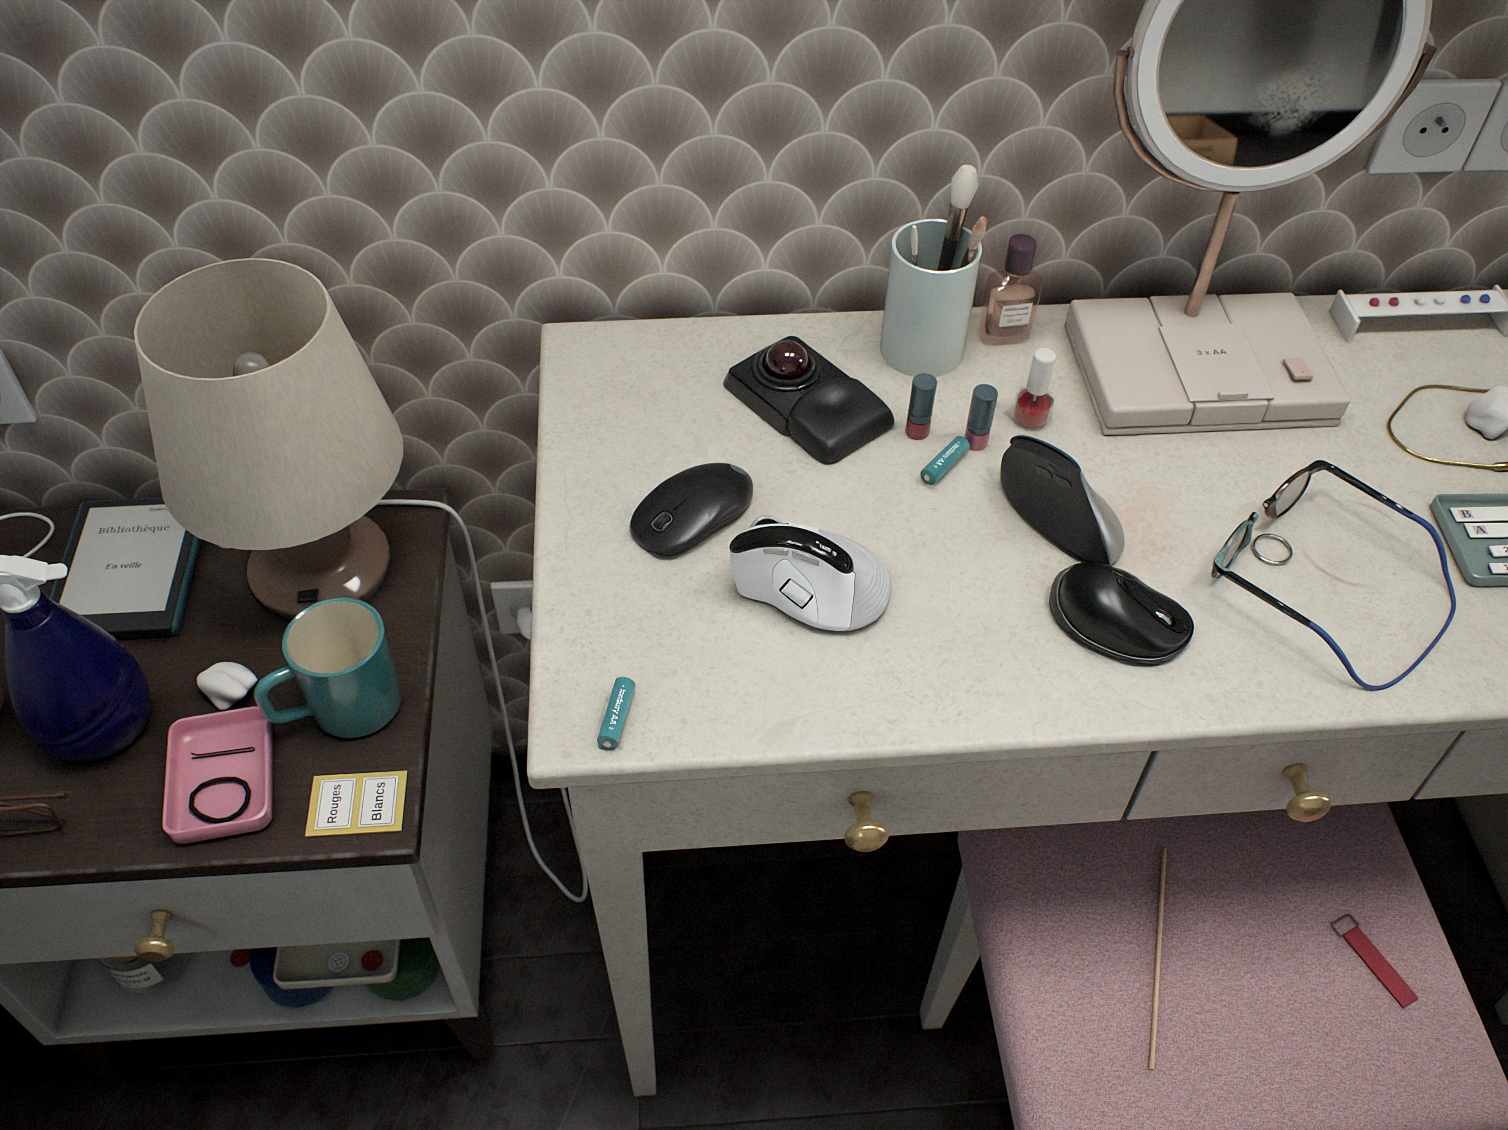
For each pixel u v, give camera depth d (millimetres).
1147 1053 1060
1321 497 1044
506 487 1338
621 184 1084
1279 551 1007
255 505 1037
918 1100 1485
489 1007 1543
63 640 1016
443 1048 1511
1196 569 994
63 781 1085
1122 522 1023
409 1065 1498
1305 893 1153
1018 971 1103
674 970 1577
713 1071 1501
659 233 1123
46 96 983
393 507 1287
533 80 1008
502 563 1425
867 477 1048
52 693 1025
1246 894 1152
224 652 1172
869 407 1071
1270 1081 1047
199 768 1092
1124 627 921
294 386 994
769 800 951
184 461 1021
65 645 1017
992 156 1092
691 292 1173
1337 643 951
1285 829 1193
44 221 1063
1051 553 1001
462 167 1059
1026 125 1073
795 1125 1465
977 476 1051
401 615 1203
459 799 1339
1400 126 1092
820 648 939
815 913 1628
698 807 950
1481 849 1688
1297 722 907
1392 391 1127
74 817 1064
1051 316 1180
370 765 1101
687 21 983
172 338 1074
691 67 1011
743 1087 1490
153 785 1084
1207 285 1114
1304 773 975
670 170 1077
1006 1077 1076
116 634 1171
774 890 1647
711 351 1140
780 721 899
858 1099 1484
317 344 1000
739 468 1027
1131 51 946
